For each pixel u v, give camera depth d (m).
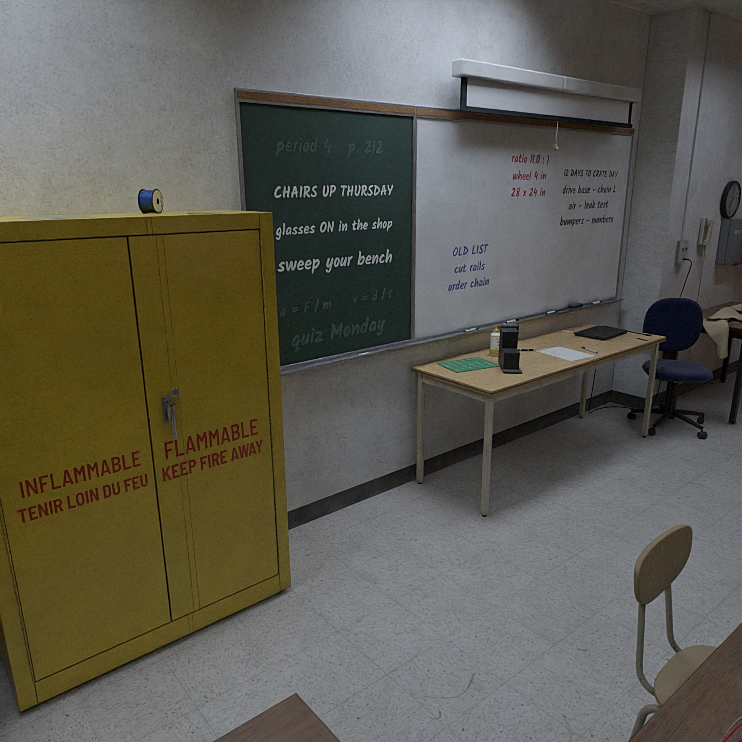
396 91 3.135
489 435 3.258
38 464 1.983
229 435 2.406
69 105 2.232
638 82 4.479
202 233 2.165
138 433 2.172
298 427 3.192
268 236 2.331
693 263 4.984
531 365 3.592
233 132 2.640
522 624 2.557
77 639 2.190
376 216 3.206
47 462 1.999
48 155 2.223
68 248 1.905
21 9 2.083
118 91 2.324
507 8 3.501
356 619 2.595
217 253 2.216
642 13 4.331
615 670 2.309
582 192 4.305
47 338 1.921
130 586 2.276
